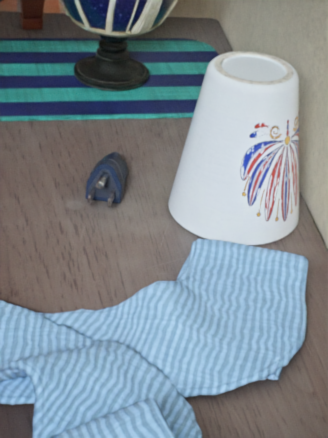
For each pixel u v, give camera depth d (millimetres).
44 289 581
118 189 659
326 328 574
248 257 603
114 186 659
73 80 814
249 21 857
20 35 884
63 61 842
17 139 727
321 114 669
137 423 423
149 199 674
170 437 416
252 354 534
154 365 518
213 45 904
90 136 740
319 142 673
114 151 725
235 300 573
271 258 602
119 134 747
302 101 710
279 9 767
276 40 775
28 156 708
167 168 711
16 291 577
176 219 653
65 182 683
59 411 477
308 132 697
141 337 536
